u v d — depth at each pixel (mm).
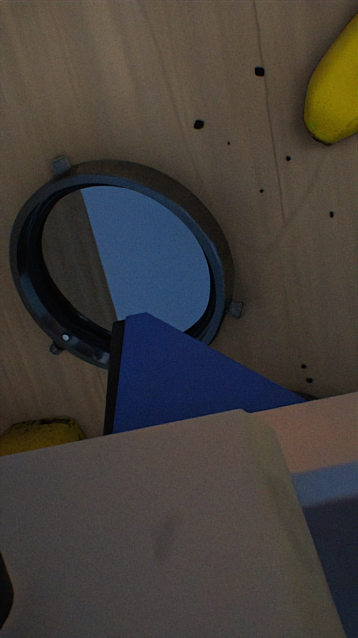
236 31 329
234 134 355
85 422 487
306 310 395
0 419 509
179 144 365
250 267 390
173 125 361
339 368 408
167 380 76
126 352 87
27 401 492
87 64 357
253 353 419
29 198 384
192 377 75
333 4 312
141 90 356
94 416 481
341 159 346
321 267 379
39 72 366
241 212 375
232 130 354
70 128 377
